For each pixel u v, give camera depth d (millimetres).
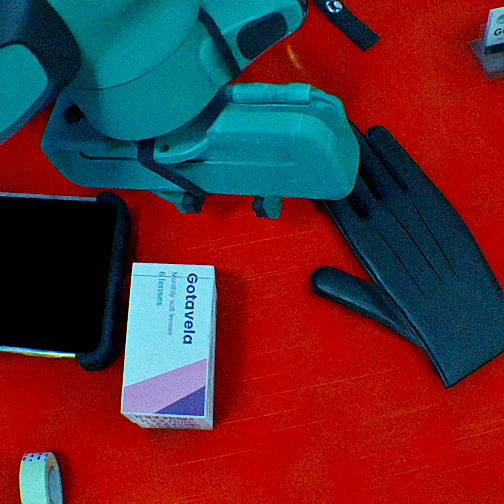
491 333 622
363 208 658
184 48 383
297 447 606
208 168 485
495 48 710
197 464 602
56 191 678
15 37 313
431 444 606
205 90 411
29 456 563
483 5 743
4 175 683
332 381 623
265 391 621
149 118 404
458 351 617
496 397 617
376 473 599
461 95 708
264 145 446
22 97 338
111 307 604
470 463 600
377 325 638
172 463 602
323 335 635
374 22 734
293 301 645
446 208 657
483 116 701
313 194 484
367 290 636
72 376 625
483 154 688
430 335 622
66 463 601
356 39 721
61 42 335
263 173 475
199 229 666
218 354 631
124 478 598
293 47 725
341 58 721
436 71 717
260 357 630
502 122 699
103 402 618
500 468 598
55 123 486
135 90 385
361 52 723
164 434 610
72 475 598
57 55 335
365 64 719
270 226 666
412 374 625
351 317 640
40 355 615
